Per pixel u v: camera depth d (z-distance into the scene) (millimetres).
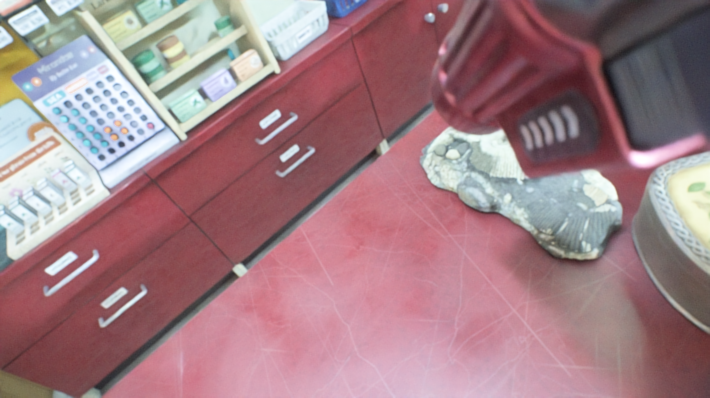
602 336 161
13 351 1153
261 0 1452
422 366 176
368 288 212
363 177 273
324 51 1362
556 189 199
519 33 56
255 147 1370
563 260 188
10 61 1095
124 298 1303
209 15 1363
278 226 1593
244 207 1449
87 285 1207
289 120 1368
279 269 242
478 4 67
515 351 168
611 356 156
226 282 1627
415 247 220
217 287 1611
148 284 1336
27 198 1093
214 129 1233
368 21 1424
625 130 52
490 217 217
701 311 147
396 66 1625
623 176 208
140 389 216
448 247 213
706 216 148
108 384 1474
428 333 185
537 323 173
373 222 242
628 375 150
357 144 1676
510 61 65
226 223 1429
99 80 1138
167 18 1172
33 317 1147
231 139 1300
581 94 58
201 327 231
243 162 1366
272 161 1440
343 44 1417
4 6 880
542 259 192
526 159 84
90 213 1110
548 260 190
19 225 1110
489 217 218
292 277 234
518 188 206
